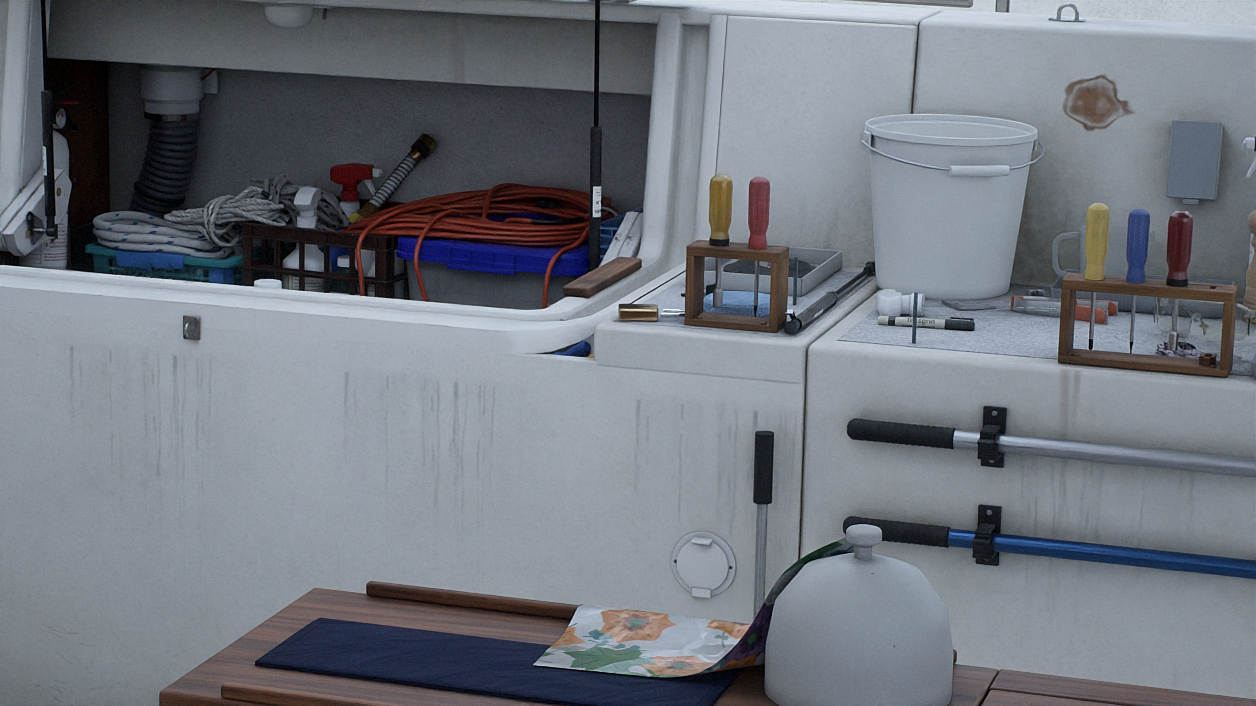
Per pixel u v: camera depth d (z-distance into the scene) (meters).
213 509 4.326
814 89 4.564
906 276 4.319
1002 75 4.481
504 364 4.133
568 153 5.264
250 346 4.251
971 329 4.089
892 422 3.972
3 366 4.387
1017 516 3.945
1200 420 3.840
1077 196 4.453
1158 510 3.883
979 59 4.491
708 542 4.066
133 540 4.379
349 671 2.589
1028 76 4.469
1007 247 4.326
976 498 3.957
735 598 4.096
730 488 4.065
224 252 5.265
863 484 4.003
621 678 2.586
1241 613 3.876
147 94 5.472
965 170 4.218
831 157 4.560
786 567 4.063
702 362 4.040
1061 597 3.949
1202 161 4.354
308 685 2.562
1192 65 4.394
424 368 4.172
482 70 4.944
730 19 4.601
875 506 4.004
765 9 4.622
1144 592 3.912
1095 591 3.932
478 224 4.971
